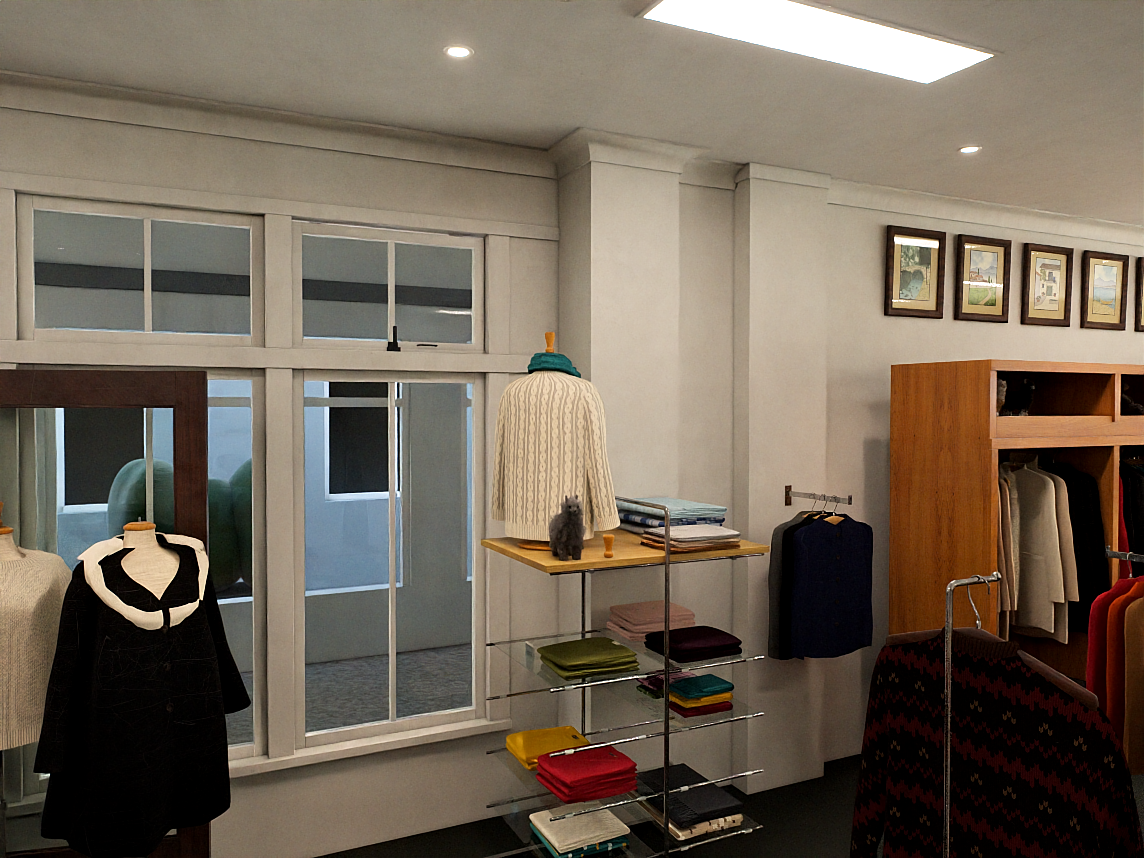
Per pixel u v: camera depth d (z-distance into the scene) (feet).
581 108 11.002
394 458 12.302
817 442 14.167
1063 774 4.508
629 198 12.479
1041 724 4.625
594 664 9.883
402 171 12.125
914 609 14.045
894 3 8.130
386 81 10.092
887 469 15.450
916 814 5.413
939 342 15.972
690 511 11.327
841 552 12.981
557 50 9.209
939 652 5.202
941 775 5.221
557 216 13.199
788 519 13.927
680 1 8.054
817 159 13.266
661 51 9.233
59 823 8.478
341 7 8.220
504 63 9.560
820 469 14.206
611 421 12.414
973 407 12.999
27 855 9.886
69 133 10.332
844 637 13.065
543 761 10.320
